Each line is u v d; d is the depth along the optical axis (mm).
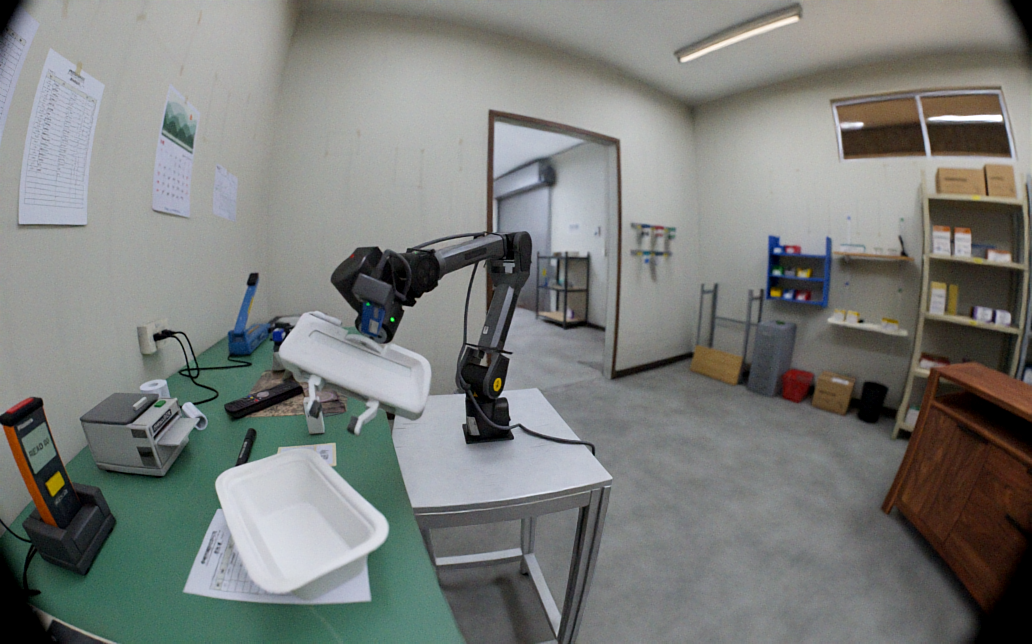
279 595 189
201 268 899
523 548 983
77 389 251
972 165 757
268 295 1827
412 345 2295
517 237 690
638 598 848
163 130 536
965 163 816
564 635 584
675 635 654
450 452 612
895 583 401
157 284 602
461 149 2281
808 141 2162
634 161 2988
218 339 1030
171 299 681
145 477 258
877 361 1718
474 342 2494
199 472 323
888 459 1116
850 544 724
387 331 442
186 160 709
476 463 579
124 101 333
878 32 992
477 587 943
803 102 2102
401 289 469
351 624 184
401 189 2140
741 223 2994
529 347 4297
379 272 384
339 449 478
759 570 820
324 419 571
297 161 1807
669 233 3199
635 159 2992
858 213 1841
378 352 409
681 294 3478
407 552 290
